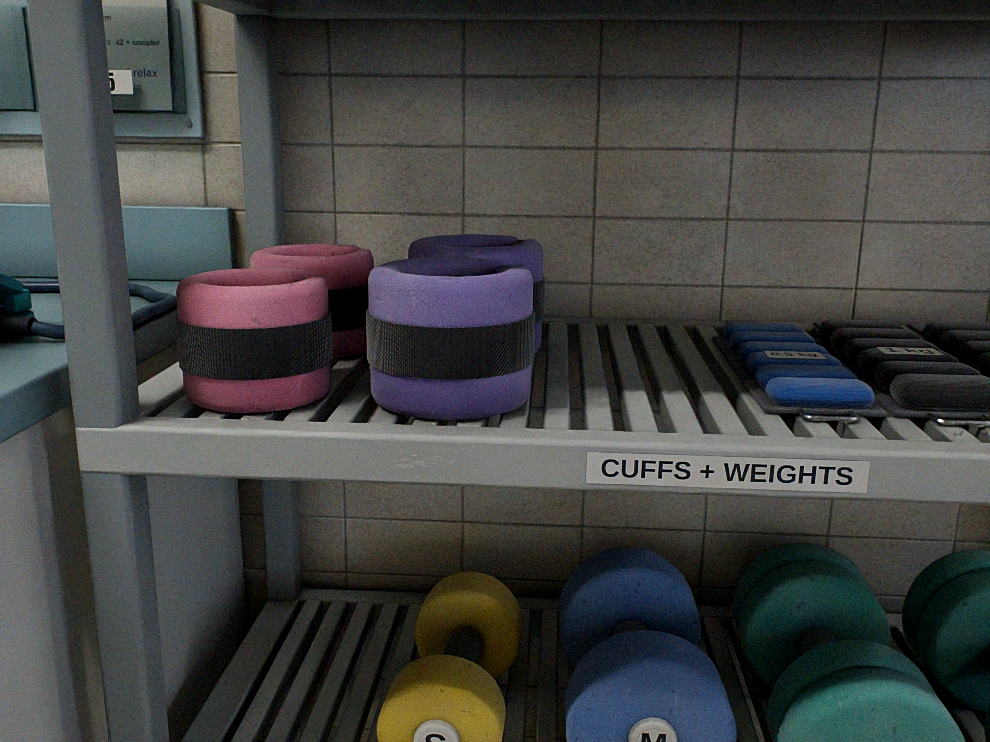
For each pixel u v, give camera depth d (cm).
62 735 79.2
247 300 71.0
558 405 77.2
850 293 112.1
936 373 78.7
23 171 114.9
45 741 76.5
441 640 101.7
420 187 112.2
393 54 108.5
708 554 121.9
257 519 124.9
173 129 111.2
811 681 82.5
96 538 73.2
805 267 111.6
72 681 80.5
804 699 80.9
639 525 121.5
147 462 71.2
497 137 110.1
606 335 108.6
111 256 68.4
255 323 71.5
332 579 126.5
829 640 95.6
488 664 101.8
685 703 82.0
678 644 84.7
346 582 126.6
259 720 96.9
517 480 69.6
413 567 125.2
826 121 107.3
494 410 73.0
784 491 68.4
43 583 75.4
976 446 68.3
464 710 84.0
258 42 103.3
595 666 83.9
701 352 103.0
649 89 107.6
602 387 82.6
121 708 77.1
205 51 109.8
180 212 113.3
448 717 84.3
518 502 121.8
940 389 74.6
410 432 69.9
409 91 109.4
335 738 94.2
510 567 124.3
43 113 65.1
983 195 108.2
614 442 68.5
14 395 69.2
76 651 81.0
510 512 122.2
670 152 109.2
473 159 111.0
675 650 83.4
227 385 72.7
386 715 85.1
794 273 111.9
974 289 111.0
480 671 87.4
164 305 95.8
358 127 110.9
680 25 105.7
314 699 131.5
